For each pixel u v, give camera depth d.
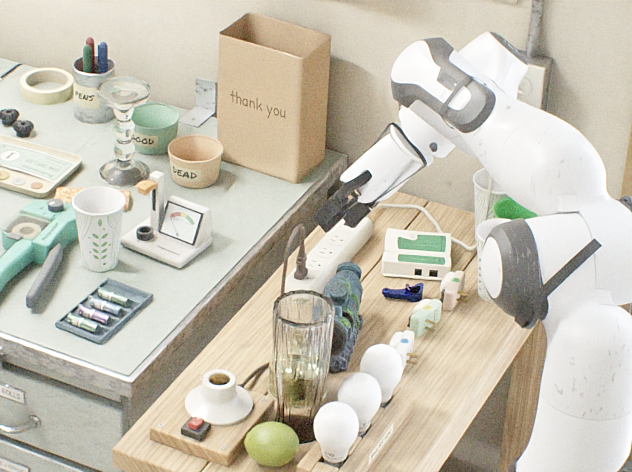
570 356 1.963
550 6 2.776
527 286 1.975
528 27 2.811
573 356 1.960
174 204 2.779
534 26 2.782
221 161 3.023
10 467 2.741
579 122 2.853
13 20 3.264
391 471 2.408
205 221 2.767
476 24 2.849
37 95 3.149
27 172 2.949
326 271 2.745
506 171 2.094
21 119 3.111
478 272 2.743
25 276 2.713
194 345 2.739
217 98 3.146
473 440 3.263
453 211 2.963
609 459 2.010
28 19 3.248
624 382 1.968
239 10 3.036
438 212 2.959
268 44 2.987
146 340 2.593
